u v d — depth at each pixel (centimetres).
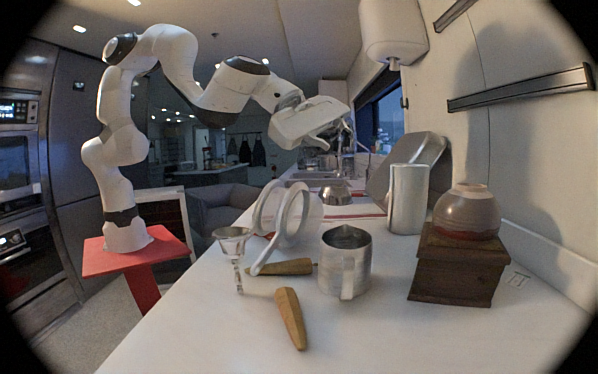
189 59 47.5
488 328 20.2
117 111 51.6
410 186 55.3
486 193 29.2
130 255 55.9
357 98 226.4
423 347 20.4
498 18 29.1
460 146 61.2
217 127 49.0
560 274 21.6
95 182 149.9
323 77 268.7
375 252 49.2
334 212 82.5
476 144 52.9
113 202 55.0
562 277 20.9
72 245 118.2
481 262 24.5
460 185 31.6
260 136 621.0
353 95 232.6
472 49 44.1
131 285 59.3
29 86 67.4
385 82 138.9
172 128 581.4
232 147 625.9
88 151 50.9
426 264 29.0
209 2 96.0
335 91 266.0
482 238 27.5
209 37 145.8
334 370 18.9
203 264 44.2
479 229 27.4
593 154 16.7
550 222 27.4
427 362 17.7
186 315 27.5
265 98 48.8
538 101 27.7
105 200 54.4
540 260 27.6
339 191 91.6
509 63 32.5
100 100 48.5
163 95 301.5
